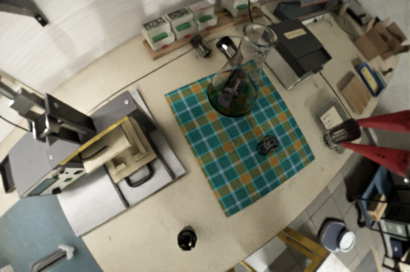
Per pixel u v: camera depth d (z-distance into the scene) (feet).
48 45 0.916
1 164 1.026
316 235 3.726
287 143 1.273
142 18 1.338
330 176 1.234
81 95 1.311
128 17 1.233
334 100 1.424
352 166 4.264
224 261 1.048
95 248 1.010
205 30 1.459
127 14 1.197
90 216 1.034
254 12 1.580
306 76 1.203
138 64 1.402
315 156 1.273
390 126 0.501
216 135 1.262
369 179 4.173
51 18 0.760
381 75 1.796
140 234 1.073
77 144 0.691
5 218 0.938
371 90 1.633
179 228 1.102
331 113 1.367
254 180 1.194
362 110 1.519
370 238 3.632
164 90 1.348
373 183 3.691
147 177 1.105
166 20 1.234
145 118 0.944
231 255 1.062
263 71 1.424
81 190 1.077
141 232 1.077
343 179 4.157
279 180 1.200
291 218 1.143
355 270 3.323
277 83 1.419
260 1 1.919
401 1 1.471
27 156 0.721
